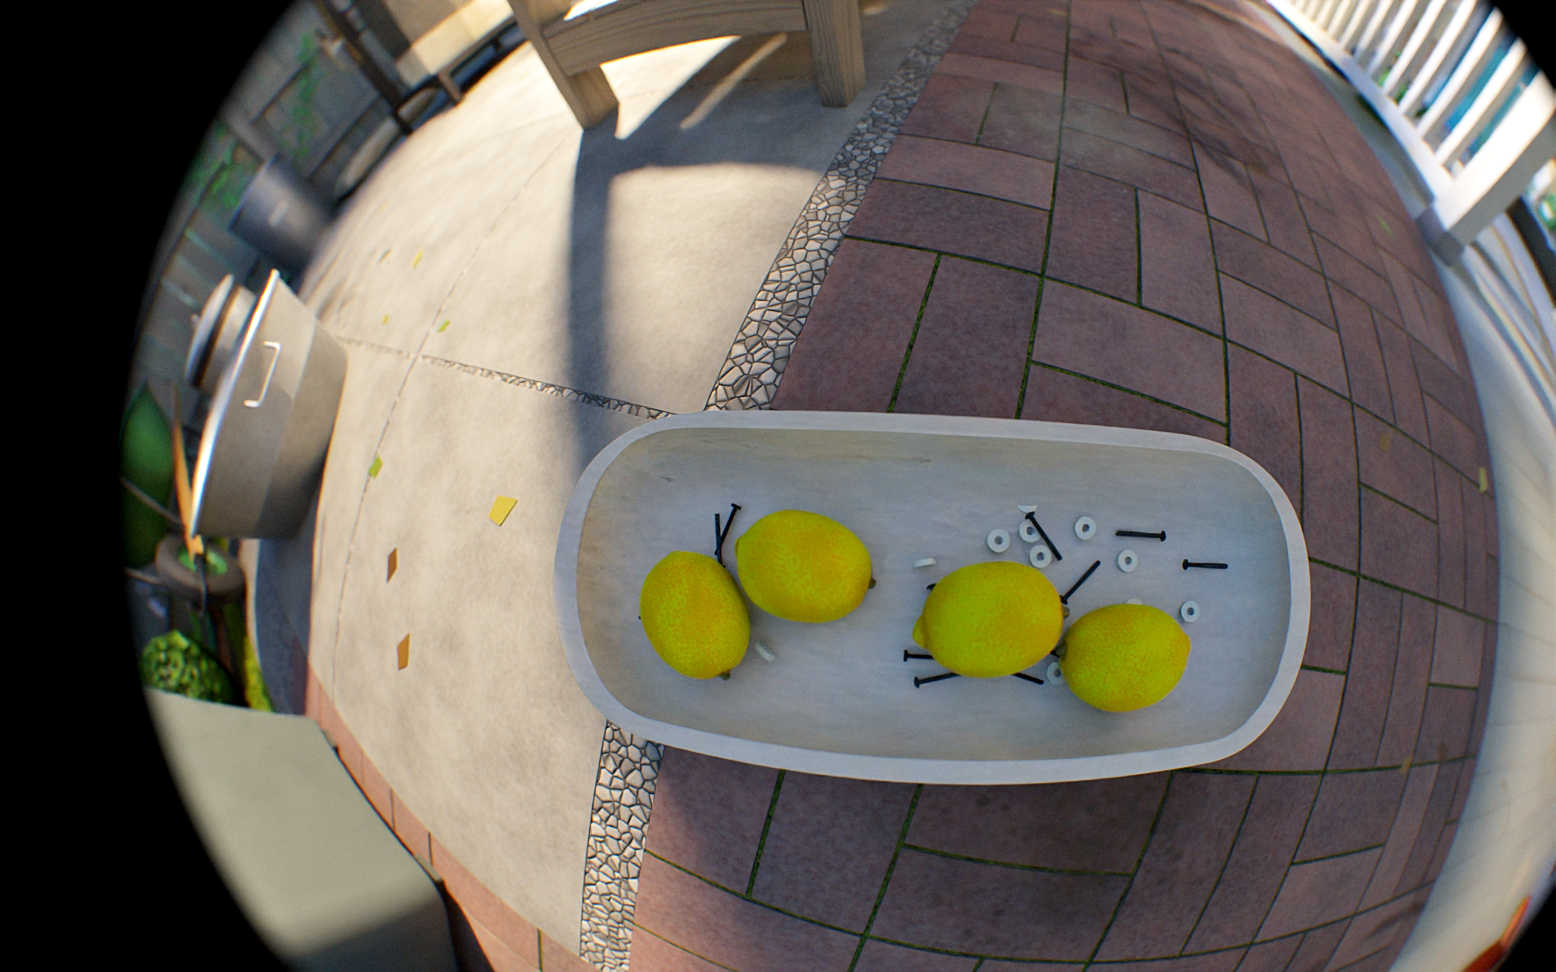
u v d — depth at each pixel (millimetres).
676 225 458
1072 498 336
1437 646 278
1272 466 350
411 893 191
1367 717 275
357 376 472
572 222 484
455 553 369
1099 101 505
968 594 266
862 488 346
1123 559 324
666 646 259
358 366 479
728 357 404
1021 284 409
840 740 272
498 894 263
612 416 395
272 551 400
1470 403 353
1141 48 580
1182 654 246
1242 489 300
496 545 368
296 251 667
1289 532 270
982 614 258
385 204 689
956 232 429
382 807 279
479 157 622
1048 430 299
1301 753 278
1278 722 290
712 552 347
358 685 327
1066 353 388
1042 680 305
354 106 730
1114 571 328
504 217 517
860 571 288
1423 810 218
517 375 420
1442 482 328
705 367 401
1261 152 483
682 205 468
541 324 436
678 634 259
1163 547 330
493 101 754
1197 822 275
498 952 234
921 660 320
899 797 302
